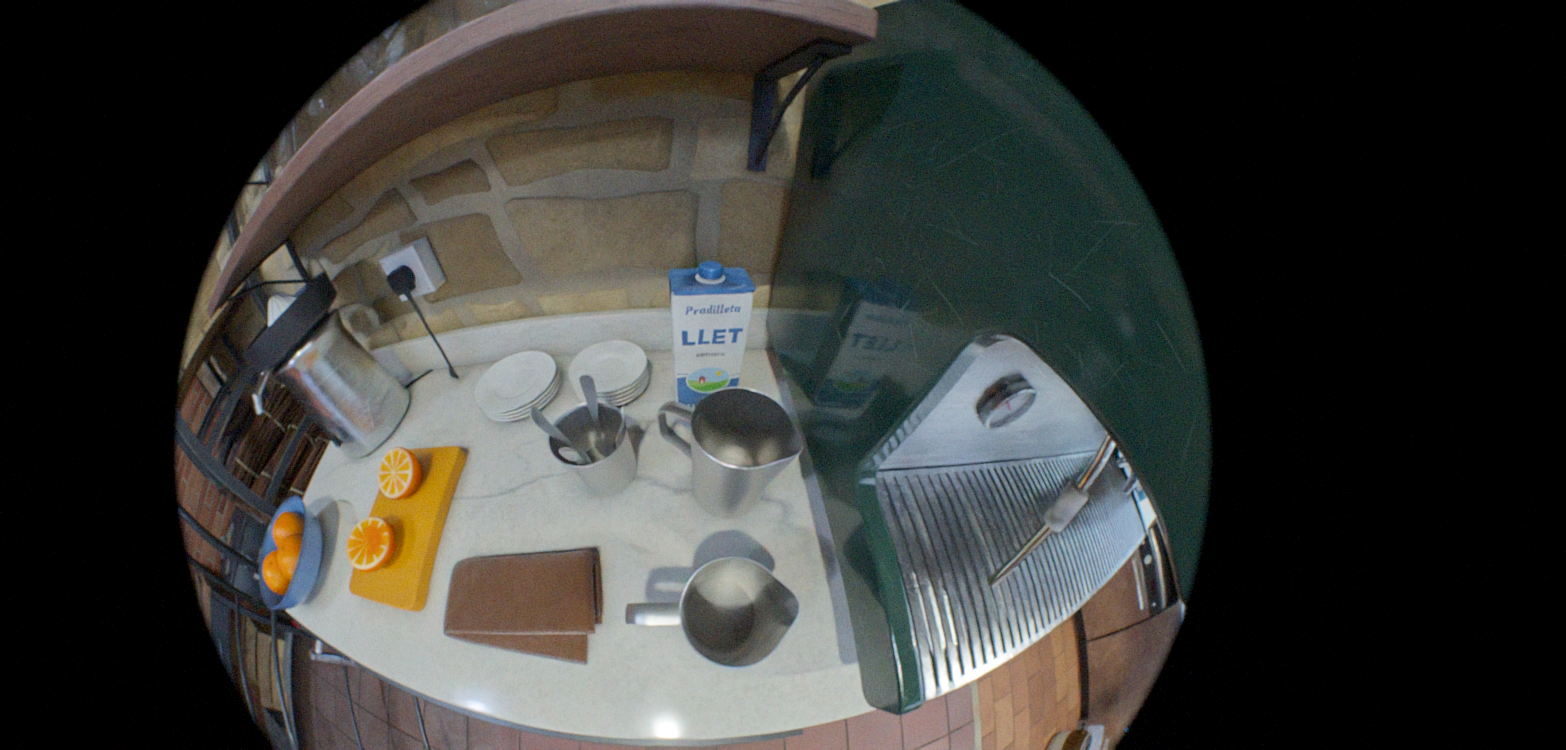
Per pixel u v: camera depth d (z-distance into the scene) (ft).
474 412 1.426
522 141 0.786
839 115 0.514
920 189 0.369
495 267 1.252
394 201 0.804
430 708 2.393
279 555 0.581
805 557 1.017
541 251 1.216
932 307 0.425
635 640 0.859
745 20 0.218
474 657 0.776
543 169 0.907
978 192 0.253
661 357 1.661
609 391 1.289
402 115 0.287
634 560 1.014
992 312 0.301
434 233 1.022
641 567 1.000
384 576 0.832
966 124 0.203
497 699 0.705
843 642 0.839
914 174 0.368
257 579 1.508
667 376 1.566
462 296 1.377
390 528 0.878
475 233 1.083
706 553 1.031
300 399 0.810
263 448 1.087
